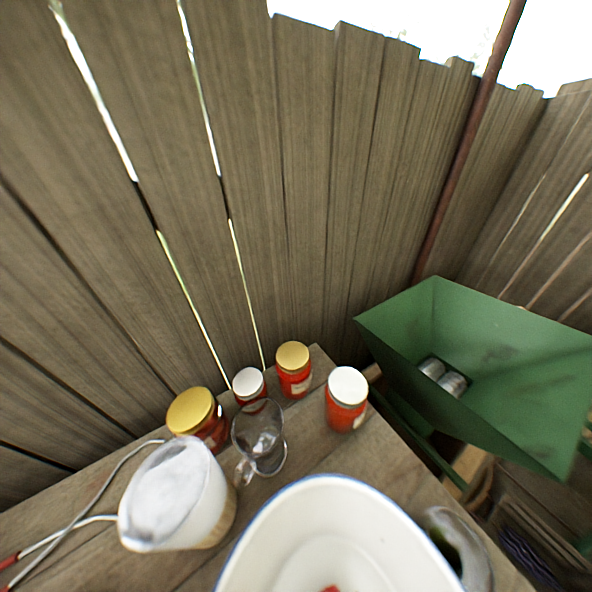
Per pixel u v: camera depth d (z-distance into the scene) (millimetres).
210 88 271
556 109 803
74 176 244
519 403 434
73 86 214
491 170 848
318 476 281
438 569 219
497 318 590
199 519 208
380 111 428
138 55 227
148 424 497
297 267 514
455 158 628
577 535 728
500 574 259
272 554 260
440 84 480
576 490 822
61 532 301
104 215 275
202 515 211
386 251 707
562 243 899
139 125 253
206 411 324
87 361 352
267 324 556
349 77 361
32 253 256
